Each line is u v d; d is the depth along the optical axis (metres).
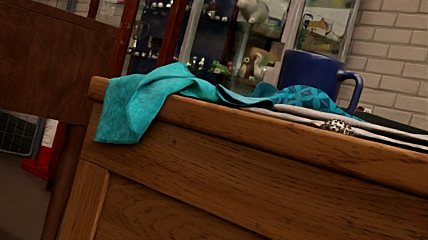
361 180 0.568
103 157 0.855
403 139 0.725
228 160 0.689
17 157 6.249
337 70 0.949
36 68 2.115
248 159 0.668
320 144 0.598
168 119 0.764
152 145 0.786
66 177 2.236
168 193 0.748
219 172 0.695
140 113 0.774
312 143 0.605
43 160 5.542
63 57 2.159
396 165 0.538
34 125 6.243
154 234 0.763
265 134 0.649
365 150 0.562
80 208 0.872
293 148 0.620
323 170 0.598
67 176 2.237
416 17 3.467
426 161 0.520
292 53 0.954
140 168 0.794
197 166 0.721
